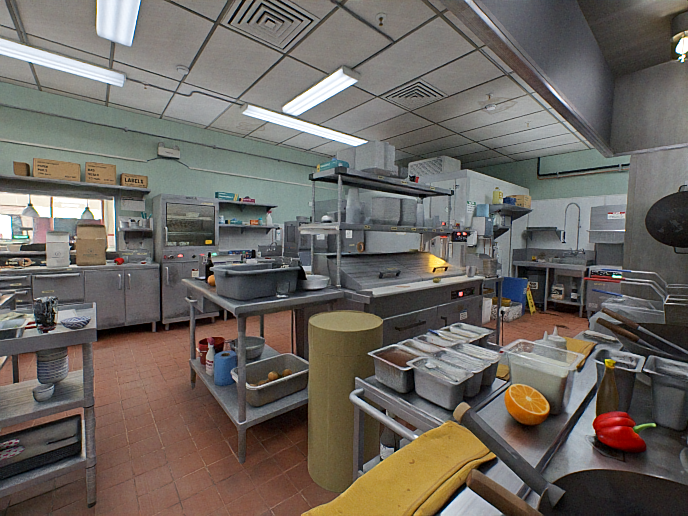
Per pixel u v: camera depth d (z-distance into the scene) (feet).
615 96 7.484
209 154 15.709
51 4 7.177
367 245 20.225
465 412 1.795
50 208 22.566
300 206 19.475
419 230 8.820
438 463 2.002
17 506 4.586
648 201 7.155
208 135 15.625
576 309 18.449
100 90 11.492
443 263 9.804
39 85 11.159
